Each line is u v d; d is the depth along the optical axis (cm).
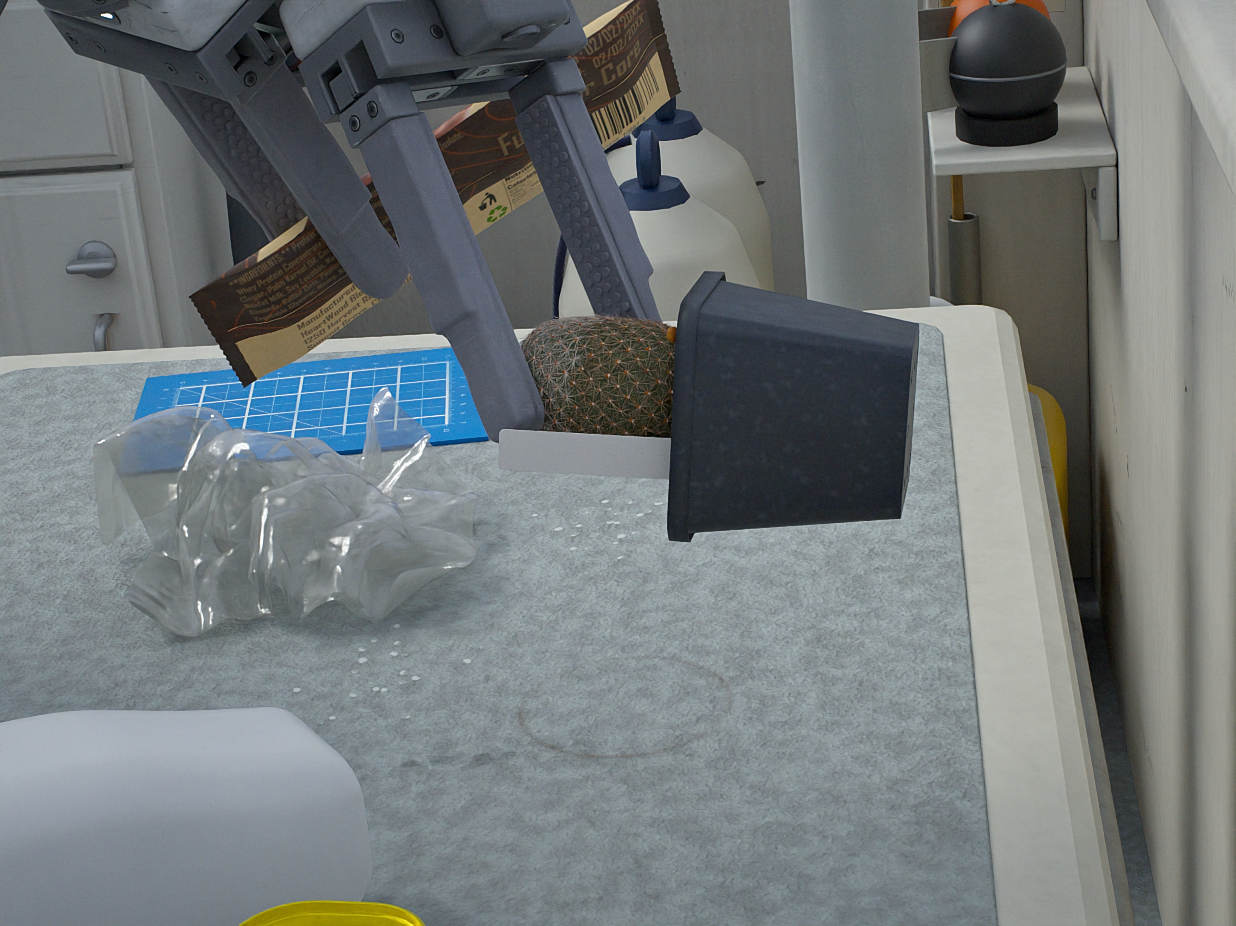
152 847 80.1
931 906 86.5
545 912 88.1
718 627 106.8
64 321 216.9
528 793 95.6
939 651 103.2
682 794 94.6
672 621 107.6
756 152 254.6
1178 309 163.2
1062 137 205.3
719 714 99.9
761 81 251.9
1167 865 188.5
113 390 138.8
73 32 82.5
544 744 98.9
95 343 213.8
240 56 80.4
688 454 73.7
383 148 76.6
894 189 158.5
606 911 87.9
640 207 199.5
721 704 100.7
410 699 103.3
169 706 104.5
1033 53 201.3
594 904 88.3
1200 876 166.5
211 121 85.4
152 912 80.8
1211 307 146.2
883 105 156.4
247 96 80.5
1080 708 100.2
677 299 197.6
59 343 217.7
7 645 111.0
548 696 102.5
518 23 76.3
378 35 75.6
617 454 75.0
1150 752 197.8
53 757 79.8
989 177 235.2
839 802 93.1
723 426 73.7
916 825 91.3
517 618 109.1
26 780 78.6
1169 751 182.8
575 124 80.8
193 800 80.6
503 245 260.4
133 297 215.6
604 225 80.2
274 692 104.8
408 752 99.3
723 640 105.7
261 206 87.9
